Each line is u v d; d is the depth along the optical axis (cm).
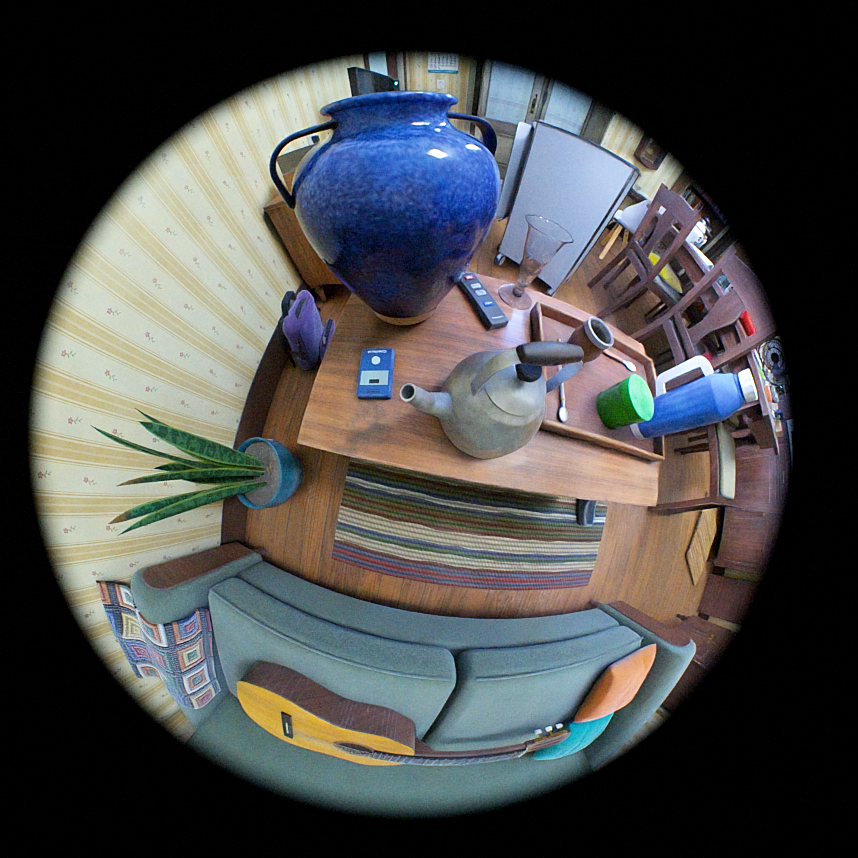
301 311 59.6
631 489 32.1
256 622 30.8
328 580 71.7
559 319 38.4
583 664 24.5
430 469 35.0
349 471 79.1
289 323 56.9
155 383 30.2
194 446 31.4
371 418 36.9
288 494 63.6
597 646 28.4
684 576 53.3
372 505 76.6
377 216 13.0
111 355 15.0
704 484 65.1
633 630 29.0
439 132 6.6
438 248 17.5
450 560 71.7
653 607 53.8
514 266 98.1
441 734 21.5
